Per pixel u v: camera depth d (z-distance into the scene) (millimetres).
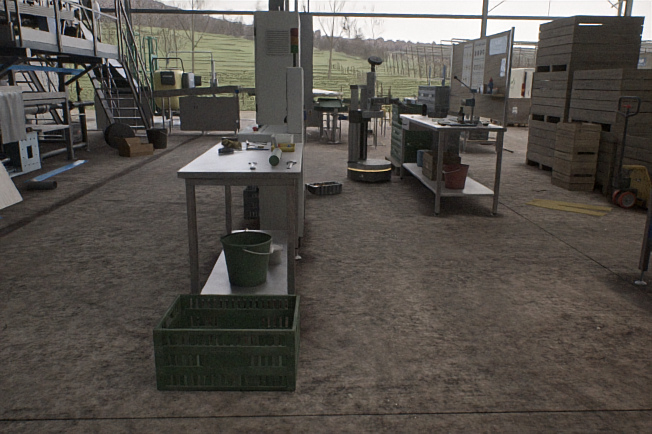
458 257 4168
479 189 5685
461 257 4169
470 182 6088
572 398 2302
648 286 3608
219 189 6703
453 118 6380
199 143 11701
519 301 3332
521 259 4138
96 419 2132
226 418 2137
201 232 4777
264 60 5411
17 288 3444
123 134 10399
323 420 2132
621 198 5892
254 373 2303
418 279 3687
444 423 2122
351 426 2096
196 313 2649
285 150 3387
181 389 2319
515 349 2724
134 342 2750
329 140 12637
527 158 9077
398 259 4104
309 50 7031
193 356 2285
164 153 10043
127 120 13134
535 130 8754
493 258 4154
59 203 5850
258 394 2304
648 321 3069
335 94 12979
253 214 5402
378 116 7196
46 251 4195
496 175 5416
